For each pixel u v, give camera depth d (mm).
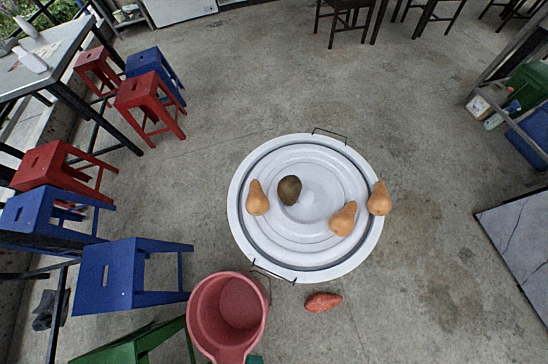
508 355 722
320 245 529
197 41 2166
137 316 920
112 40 2496
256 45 1996
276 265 516
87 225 1178
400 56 1781
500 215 863
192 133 1469
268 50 1929
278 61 1820
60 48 866
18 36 2257
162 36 2347
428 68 1679
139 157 1408
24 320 918
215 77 1776
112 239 1125
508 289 844
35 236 577
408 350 782
